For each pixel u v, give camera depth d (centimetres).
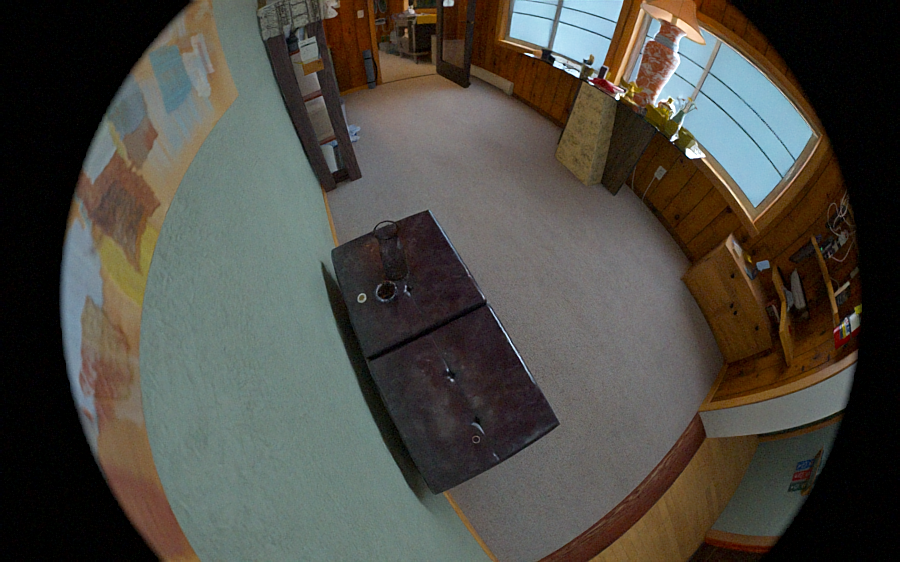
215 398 14.9
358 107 215.3
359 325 70.3
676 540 58.2
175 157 10.4
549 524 78.4
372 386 79.3
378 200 149.3
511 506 83.5
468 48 186.0
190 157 13.4
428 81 253.1
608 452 93.4
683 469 83.1
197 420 11.1
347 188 154.2
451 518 67.0
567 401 104.7
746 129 52.5
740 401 66.7
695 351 115.8
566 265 135.4
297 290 51.5
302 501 18.2
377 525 28.4
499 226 144.0
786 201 42.5
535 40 161.1
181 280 14.7
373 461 45.4
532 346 115.4
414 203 148.8
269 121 56.4
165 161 8.8
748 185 74.2
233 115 29.1
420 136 183.7
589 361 113.0
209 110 15.6
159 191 8.8
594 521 77.1
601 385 107.9
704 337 120.1
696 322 124.7
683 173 120.1
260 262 36.6
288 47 58.4
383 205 147.5
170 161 9.7
